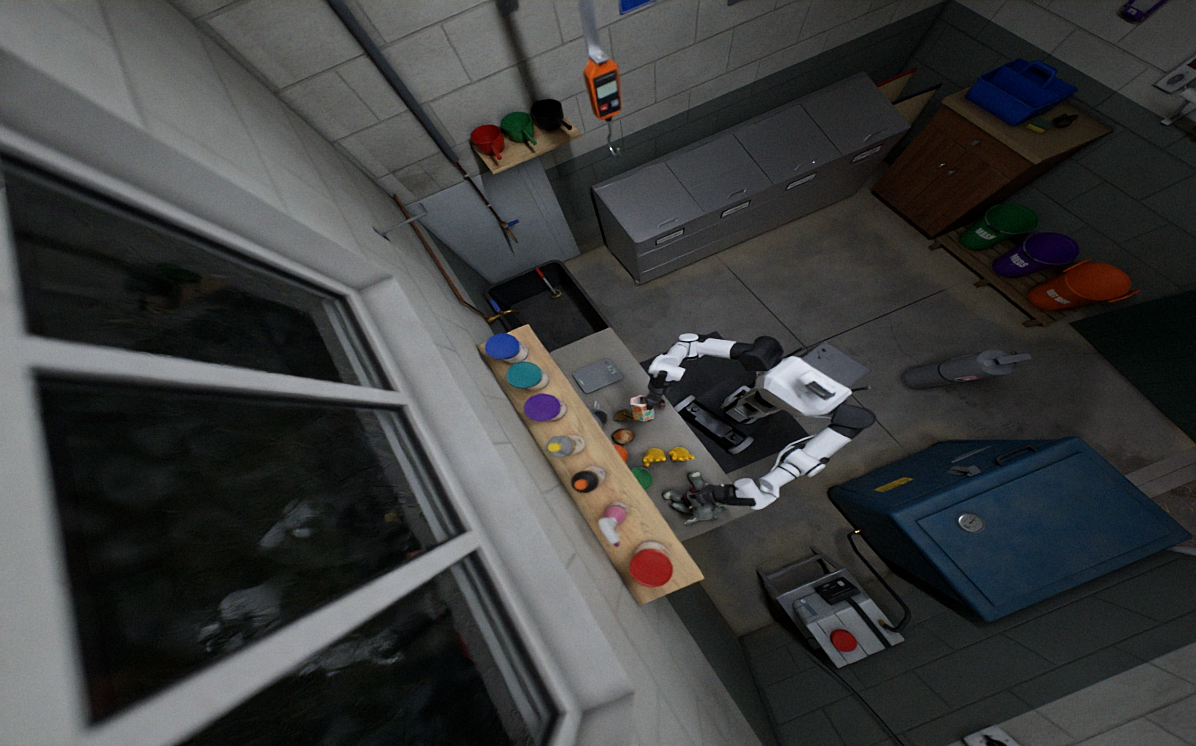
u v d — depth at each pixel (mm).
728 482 1576
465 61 1394
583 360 1805
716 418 2339
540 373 1200
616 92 1082
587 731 697
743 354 1242
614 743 642
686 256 2658
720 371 2609
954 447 2064
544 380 1258
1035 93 1835
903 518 1575
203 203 705
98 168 593
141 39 739
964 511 1544
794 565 2119
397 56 1297
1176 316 1956
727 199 2177
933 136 2191
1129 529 1462
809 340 2599
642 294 2849
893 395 2434
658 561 1010
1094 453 1557
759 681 1779
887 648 1569
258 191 748
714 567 2284
